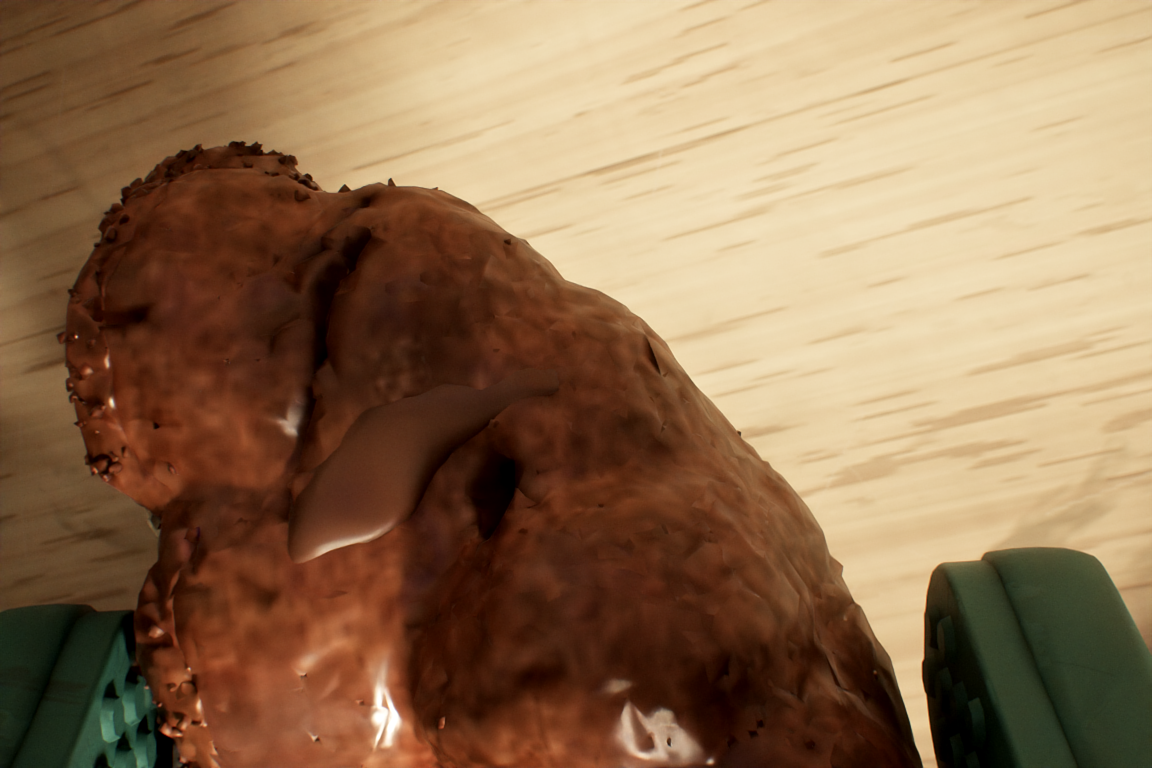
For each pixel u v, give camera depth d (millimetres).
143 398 110
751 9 184
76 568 214
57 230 215
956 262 176
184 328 109
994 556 111
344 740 106
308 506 106
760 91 183
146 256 111
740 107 184
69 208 214
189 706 106
